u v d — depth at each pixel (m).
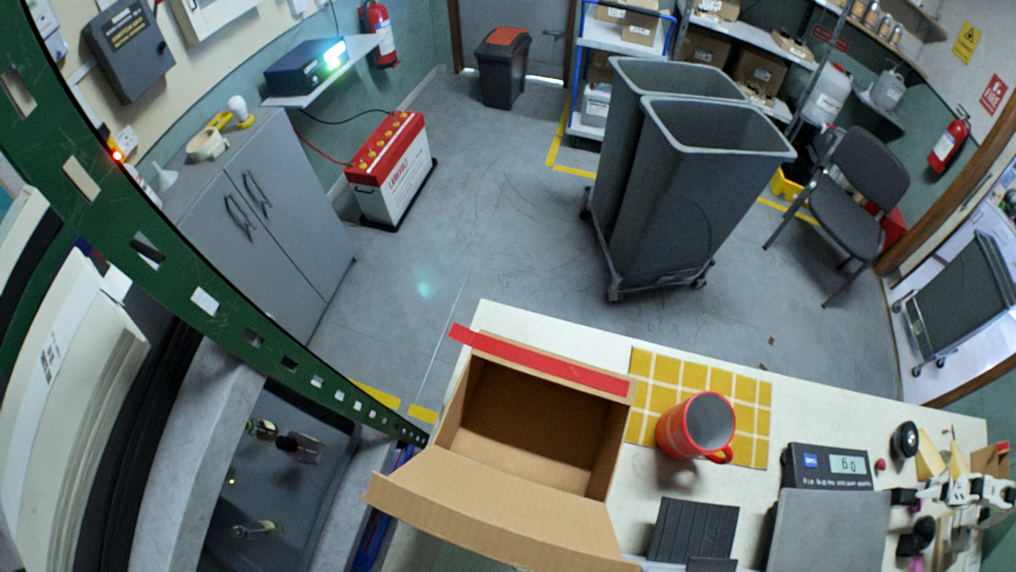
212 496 0.171
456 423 0.450
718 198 1.006
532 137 2.191
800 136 2.021
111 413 0.133
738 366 0.504
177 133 0.885
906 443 0.338
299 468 0.473
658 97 0.947
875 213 1.426
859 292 1.541
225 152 0.859
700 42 1.692
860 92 1.346
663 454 0.445
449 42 2.448
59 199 0.065
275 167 1.019
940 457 0.294
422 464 0.304
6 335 0.117
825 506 0.317
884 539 0.253
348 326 1.547
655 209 1.059
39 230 0.156
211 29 0.767
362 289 1.645
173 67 0.750
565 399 0.492
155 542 0.127
